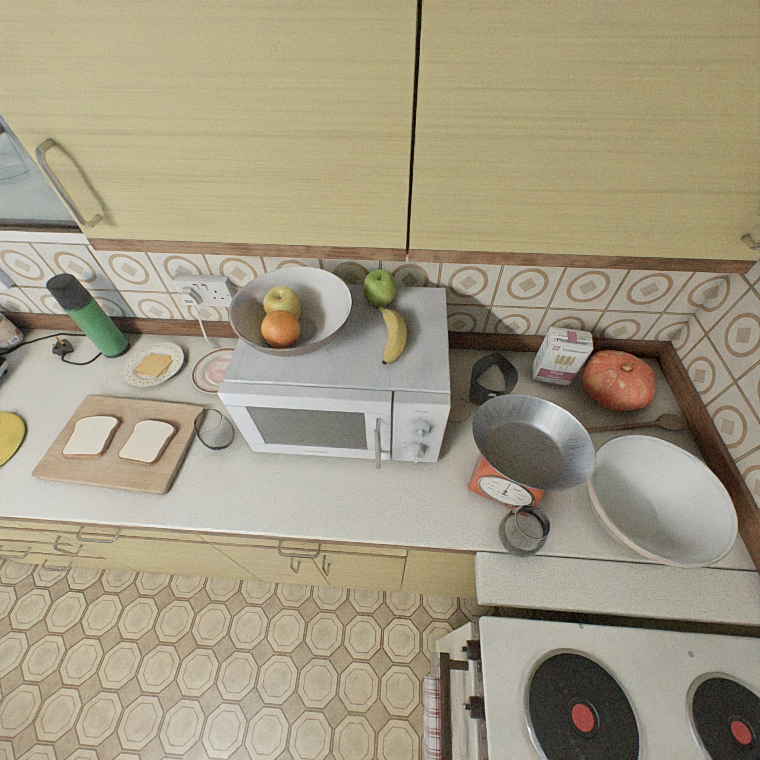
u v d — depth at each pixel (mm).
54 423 1022
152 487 891
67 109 451
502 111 422
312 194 512
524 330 1111
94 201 542
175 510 878
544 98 410
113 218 562
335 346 819
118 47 401
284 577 1387
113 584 1593
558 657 703
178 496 898
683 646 718
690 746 636
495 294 1014
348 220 538
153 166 497
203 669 1419
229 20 377
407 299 908
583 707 662
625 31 364
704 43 366
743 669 697
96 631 1494
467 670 812
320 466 941
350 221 539
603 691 674
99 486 909
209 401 1061
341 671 1412
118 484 896
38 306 1174
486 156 459
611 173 464
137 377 1096
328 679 1398
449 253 567
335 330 728
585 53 378
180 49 398
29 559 1469
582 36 368
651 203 490
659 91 398
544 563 804
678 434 987
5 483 921
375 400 736
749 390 847
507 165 466
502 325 1101
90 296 1027
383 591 1569
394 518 863
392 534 842
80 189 529
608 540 831
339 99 423
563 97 408
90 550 1240
